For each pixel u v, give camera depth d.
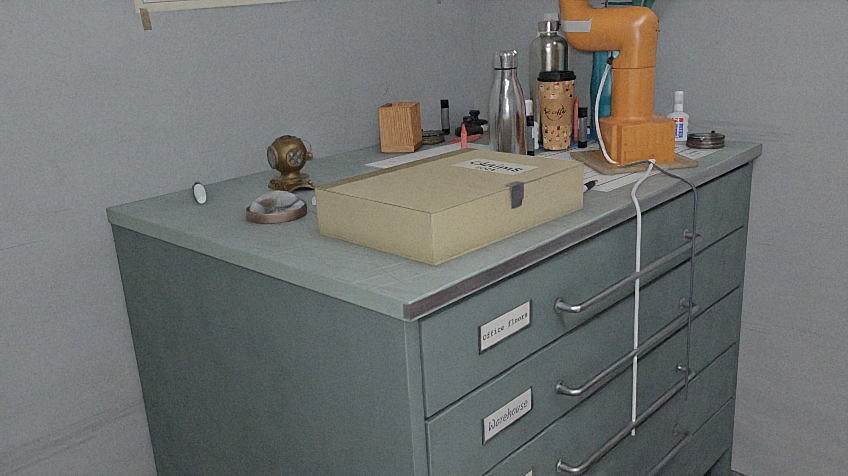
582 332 1.203
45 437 1.398
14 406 1.349
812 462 1.723
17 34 1.254
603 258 1.212
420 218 0.977
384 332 0.923
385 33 1.839
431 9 1.940
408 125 1.706
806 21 1.501
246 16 1.554
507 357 1.059
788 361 1.700
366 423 0.999
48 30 1.287
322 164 1.654
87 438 1.457
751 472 1.833
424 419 0.962
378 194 1.058
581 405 1.242
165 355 1.380
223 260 1.149
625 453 1.392
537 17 1.915
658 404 1.372
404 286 0.917
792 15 1.515
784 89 1.560
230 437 1.284
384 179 1.146
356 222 1.076
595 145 1.679
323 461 1.097
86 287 1.406
